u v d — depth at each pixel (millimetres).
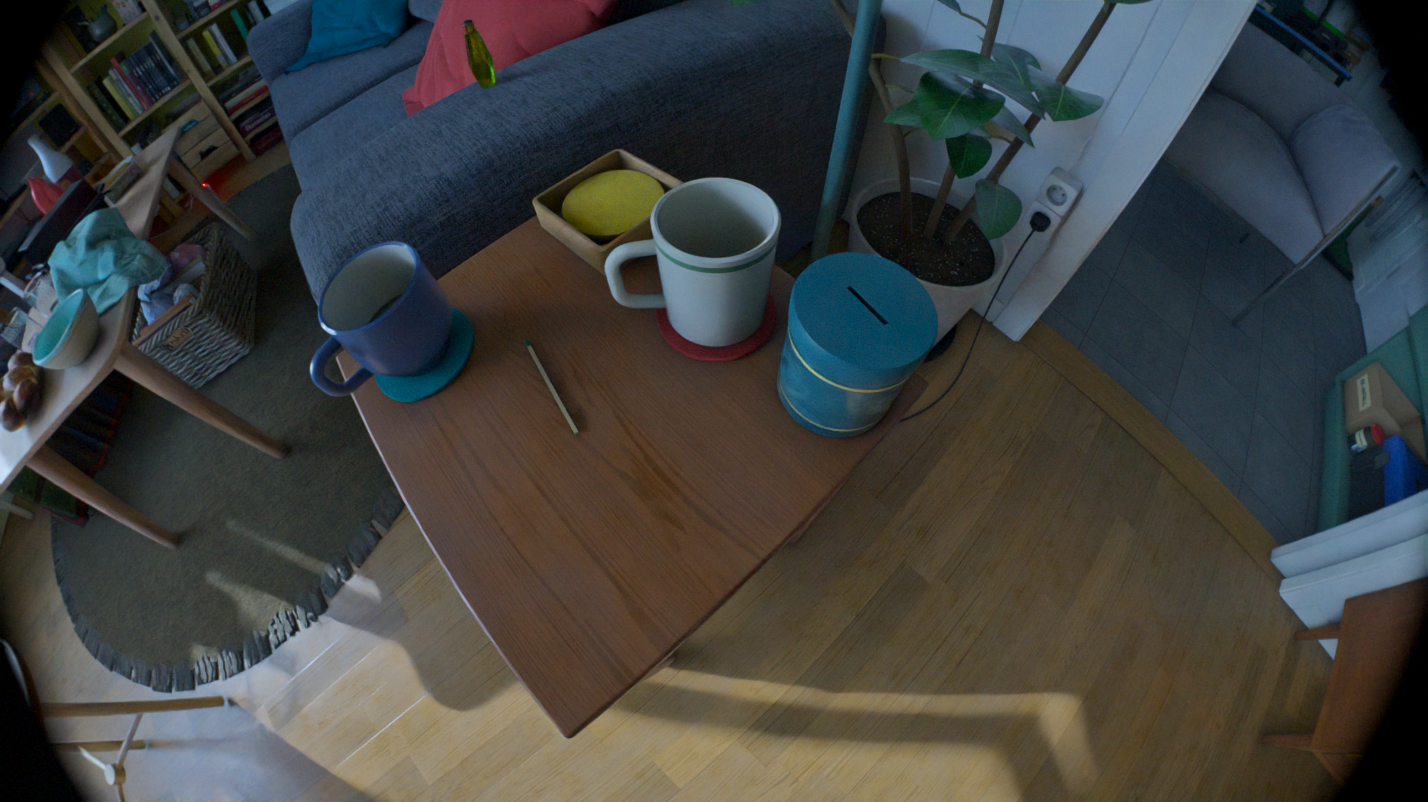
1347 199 602
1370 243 1151
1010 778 596
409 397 342
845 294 268
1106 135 601
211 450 898
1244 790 480
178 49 1051
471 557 288
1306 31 1086
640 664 258
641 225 386
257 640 692
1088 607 730
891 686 695
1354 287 1204
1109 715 624
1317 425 881
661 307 353
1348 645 437
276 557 781
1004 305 998
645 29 577
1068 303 1087
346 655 703
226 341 973
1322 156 672
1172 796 518
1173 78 454
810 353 260
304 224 418
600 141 495
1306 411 906
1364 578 463
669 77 520
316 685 667
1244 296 1130
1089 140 630
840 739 657
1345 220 624
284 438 918
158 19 912
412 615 750
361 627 731
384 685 683
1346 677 401
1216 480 827
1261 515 774
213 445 905
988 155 544
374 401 346
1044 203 739
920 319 259
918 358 247
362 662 699
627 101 500
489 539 294
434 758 627
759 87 598
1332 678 432
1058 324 1053
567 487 313
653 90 513
